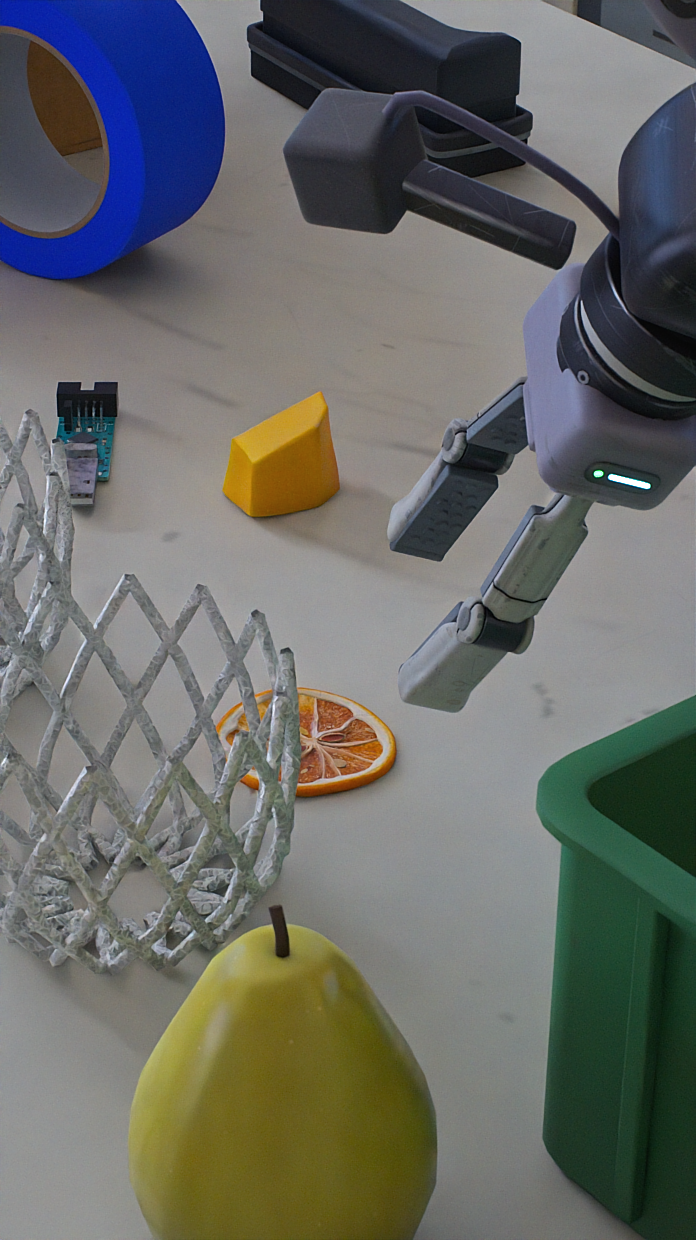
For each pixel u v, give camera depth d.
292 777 0.727
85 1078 0.696
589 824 0.609
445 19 1.317
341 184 0.642
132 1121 0.624
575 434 0.665
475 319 1.051
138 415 0.985
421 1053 0.705
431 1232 0.652
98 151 1.181
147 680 0.771
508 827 0.785
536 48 1.287
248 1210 0.598
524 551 0.702
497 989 0.726
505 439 0.741
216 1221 0.601
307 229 1.117
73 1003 0.720
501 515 0.930
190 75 1.036
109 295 1.065
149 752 0.814
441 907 0.755
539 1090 0.694
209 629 0.869
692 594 0.889
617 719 0.830
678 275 0.621
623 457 0.668
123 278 1.078
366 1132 0.600
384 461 0.959
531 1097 0.692
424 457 0.962
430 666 0.735
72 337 1.036
